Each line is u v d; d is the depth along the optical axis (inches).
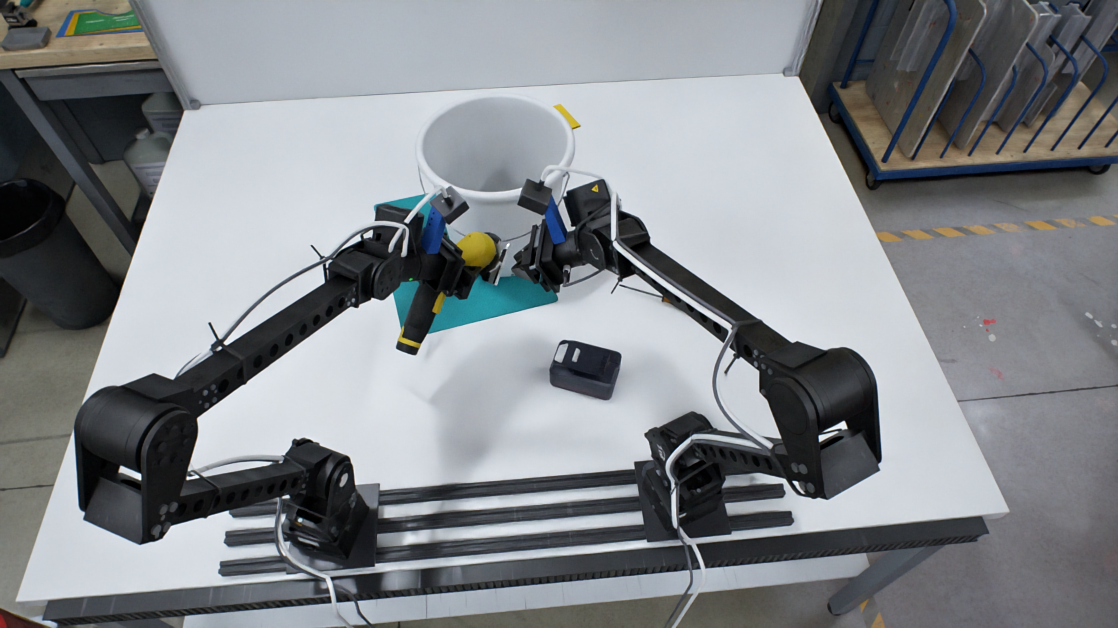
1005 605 71.46
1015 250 100.31
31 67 70.15
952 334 91.56
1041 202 106.12
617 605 71.51
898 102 101.88
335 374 51.95
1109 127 106.07
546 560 44.06
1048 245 100.91
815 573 64.53
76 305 87.84
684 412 50.15
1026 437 82.75
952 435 49.10
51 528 44.97
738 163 65.72
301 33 65.53
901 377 51.91
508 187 60.77
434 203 41.06
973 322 92.72
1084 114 107.89
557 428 49.38
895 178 101.63
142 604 42.35
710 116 69.80
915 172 100.99
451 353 53.08
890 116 104.31
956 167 101.14
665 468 41.16
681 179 64.40
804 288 56.88
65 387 86.47
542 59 70.22
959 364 88.81
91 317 90.52
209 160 65.83
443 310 55.34
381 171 64.94
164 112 94.31
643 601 71.75
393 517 44.73
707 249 59.34
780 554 44.34
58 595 42.51
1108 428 83.45
